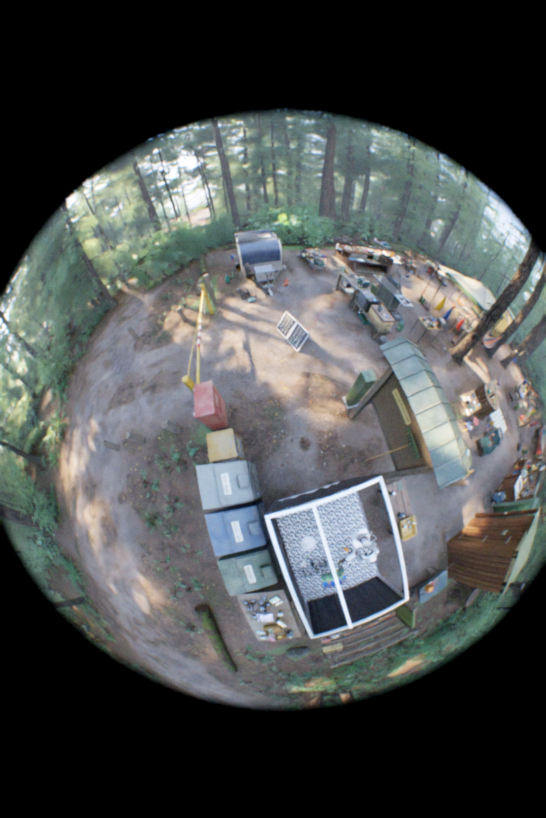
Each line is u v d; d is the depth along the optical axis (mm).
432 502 2987
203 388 2586
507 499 2150
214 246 8016
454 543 2254
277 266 5456
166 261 6213
